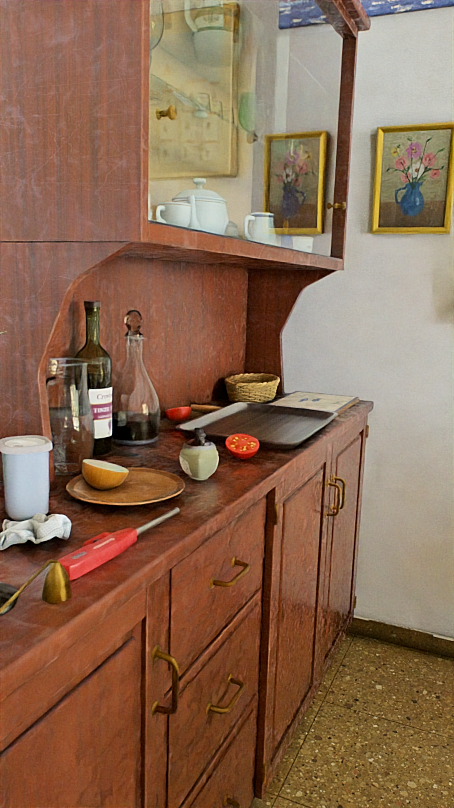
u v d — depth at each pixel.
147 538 0.893
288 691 1.527
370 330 2.105
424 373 2.057
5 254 1.037
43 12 0.941
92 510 0.995
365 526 2.215
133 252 1.263
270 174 1.802
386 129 1.961
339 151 1.909
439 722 1.829
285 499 1.372
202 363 1.879
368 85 1.992
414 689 1.977
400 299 2.052
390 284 2.057
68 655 0.691
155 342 1.620
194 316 1.802
